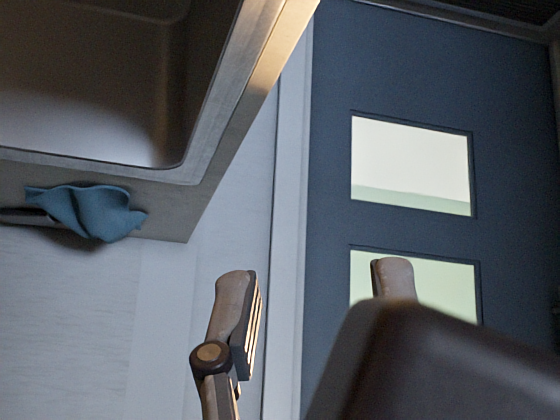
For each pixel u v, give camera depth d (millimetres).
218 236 1612
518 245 1879
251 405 1508
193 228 1272
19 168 1023
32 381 1213
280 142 1721
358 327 60
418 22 2033
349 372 55
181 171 999
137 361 1275
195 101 871
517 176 1955
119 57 1029
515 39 2126
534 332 1805
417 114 1923
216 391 170
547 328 1820
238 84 746
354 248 1735
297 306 1612
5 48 982
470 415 50
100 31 1031
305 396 1572
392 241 1769
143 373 1272
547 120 2057
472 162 1930
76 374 1237
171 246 1365
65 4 1025
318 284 1670
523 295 1832
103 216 1121
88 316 1276
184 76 1007
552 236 1923
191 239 1382
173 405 1269
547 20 2044
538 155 2003
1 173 1046
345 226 1743
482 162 1935
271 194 1687
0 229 1280
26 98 972
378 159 1857
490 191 1911
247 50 683
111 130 996
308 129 1777
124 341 1280
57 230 1310
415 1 1983
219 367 178
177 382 1284
